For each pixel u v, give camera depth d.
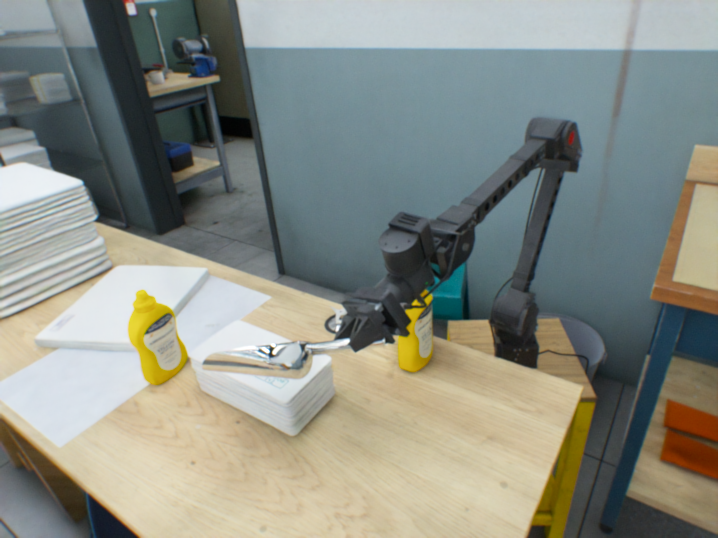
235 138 5.522
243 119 5.405
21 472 1.724
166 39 4.879
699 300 0.946
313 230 2.493
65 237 1.254
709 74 1.320
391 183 2.082
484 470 0.740
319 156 2.238
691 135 1.407
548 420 0.814
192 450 0.808
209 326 1.108
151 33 4.738
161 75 3.387
